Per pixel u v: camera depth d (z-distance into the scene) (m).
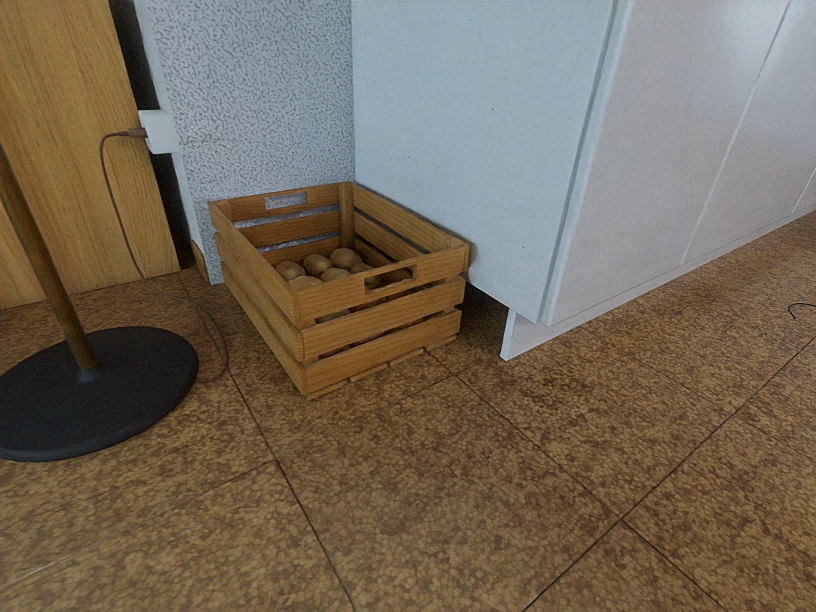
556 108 0.533
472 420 0.625
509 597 0.429
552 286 0.618
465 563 0.454
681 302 0.942
